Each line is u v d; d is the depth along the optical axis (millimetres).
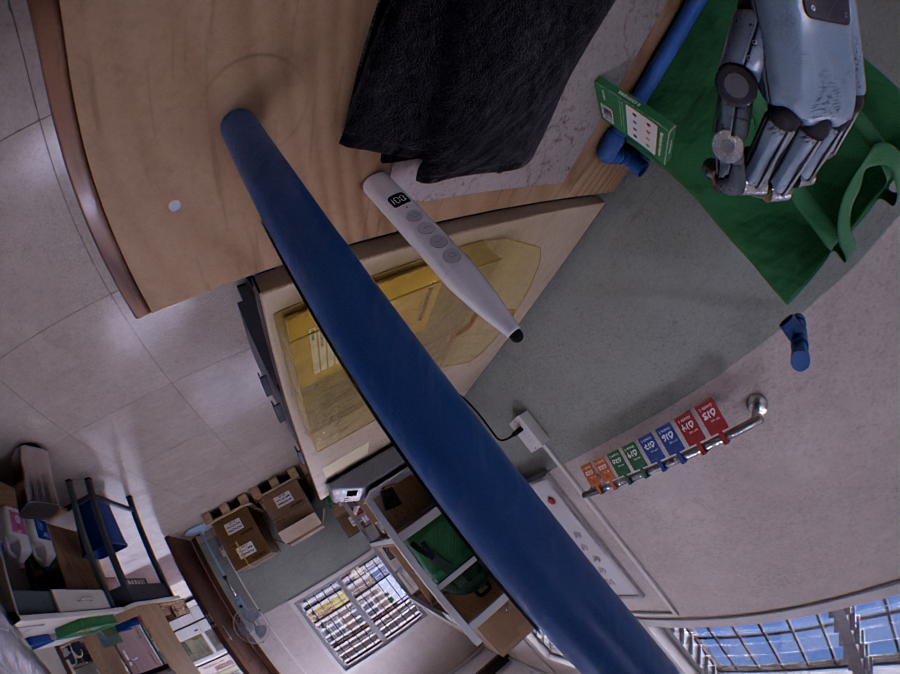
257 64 122
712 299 515
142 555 2350
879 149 103
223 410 1648
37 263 467
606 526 938
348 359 89
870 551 276
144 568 2667
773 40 65
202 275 204
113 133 94
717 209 318
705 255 497
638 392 716
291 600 2982
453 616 1095
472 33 149
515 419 1047
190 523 2568
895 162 100
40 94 227
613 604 65
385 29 132
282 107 152
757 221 286
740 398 524
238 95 130
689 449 587
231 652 2021
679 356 608
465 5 132
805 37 52
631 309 659
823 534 391
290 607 2940
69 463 965
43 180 362
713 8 194
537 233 508
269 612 2826
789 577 465
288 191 108
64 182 418
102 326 781
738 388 523
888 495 255
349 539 3590
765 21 61
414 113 193
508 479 76
